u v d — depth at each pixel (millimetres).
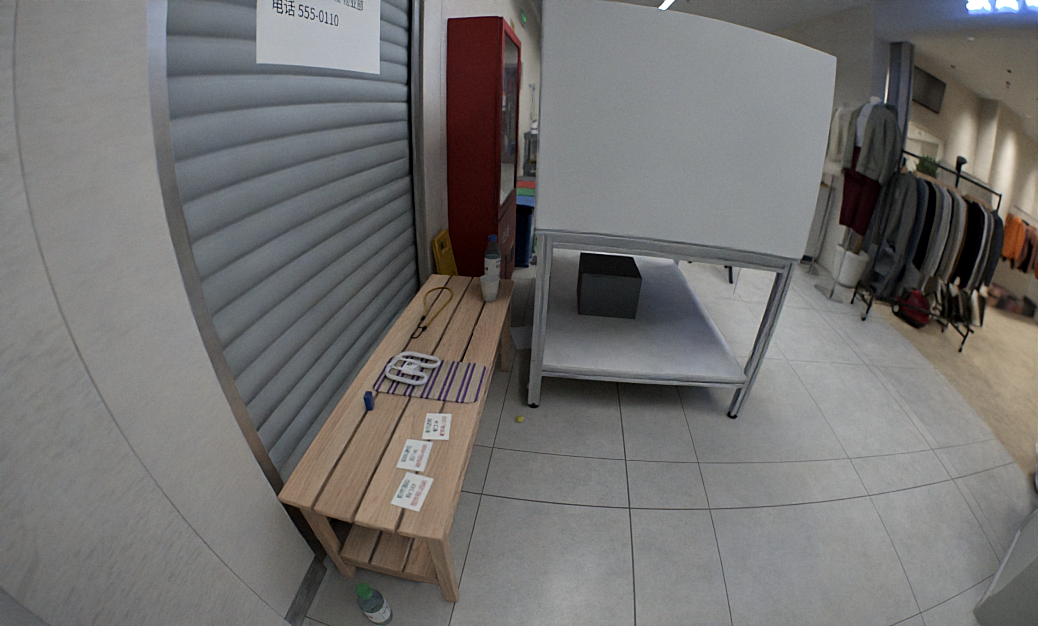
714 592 885
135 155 356
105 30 232
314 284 970
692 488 1250
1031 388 1374
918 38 1624
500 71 1591
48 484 227
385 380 1062
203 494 525
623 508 1195
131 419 388
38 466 217
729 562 967
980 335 2230
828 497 1116
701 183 1117
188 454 501
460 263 2080
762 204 1111
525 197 2972
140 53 304
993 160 2212
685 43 917
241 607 563
